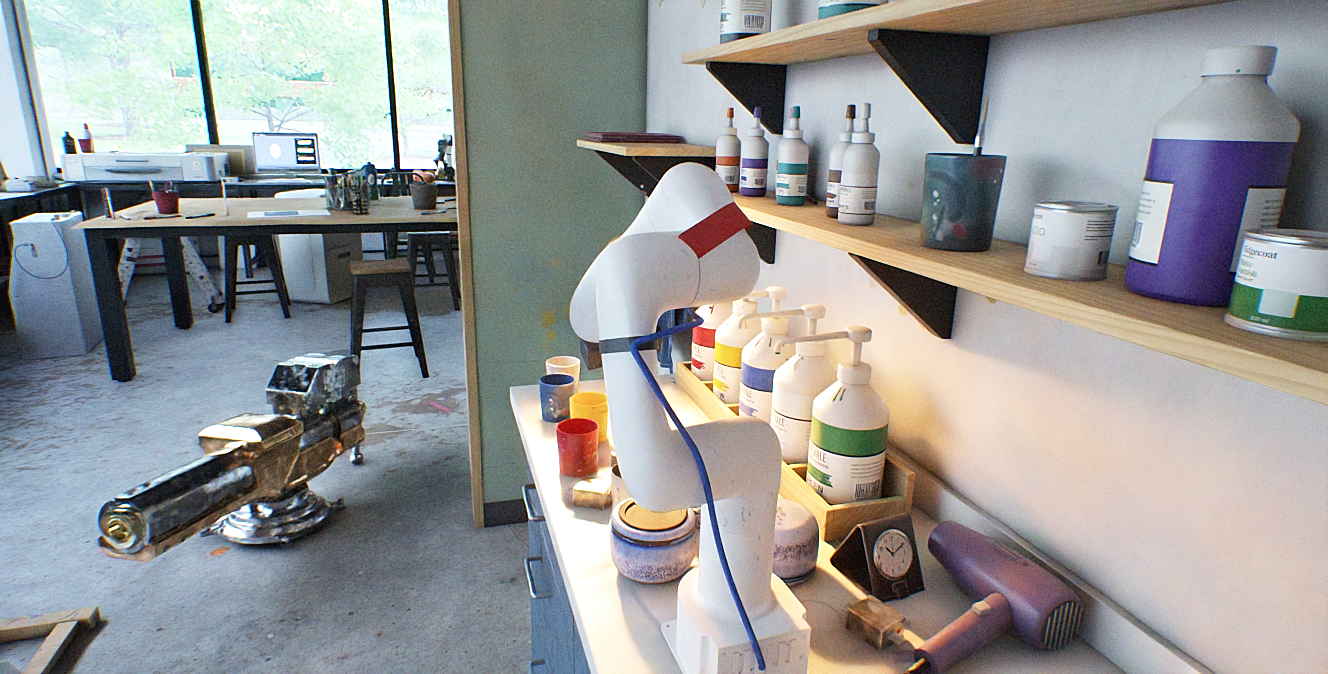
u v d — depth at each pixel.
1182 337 0.540
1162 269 0.633
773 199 1.427
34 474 3.072
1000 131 0.970
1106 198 0.824
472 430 2.634
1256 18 0.665
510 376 2.631
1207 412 0.729
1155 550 0.792
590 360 1.036
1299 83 0.635
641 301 0.690
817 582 0.968
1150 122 0.768
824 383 1.182
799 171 1.296
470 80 2.337
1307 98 0.630
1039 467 0.940
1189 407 0.746
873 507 1.074
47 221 4.344
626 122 2.517
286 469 2.635
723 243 0.741
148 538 2.087
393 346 4.218
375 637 2.160
